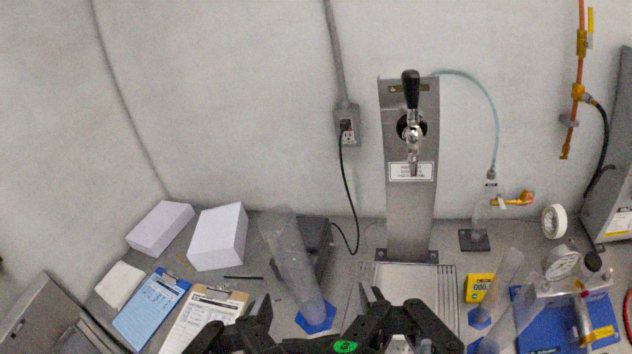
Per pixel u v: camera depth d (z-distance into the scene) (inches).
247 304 27.36
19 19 17.01
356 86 26.01
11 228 19.40
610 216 15.47
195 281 31.64
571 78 16.13
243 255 34.18
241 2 24.14
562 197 23.00
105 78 35.11
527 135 21.61
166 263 35.60
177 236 41.06
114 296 29.90
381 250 29.67
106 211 36.37
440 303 21.20
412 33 21.04
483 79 20.77
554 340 12.91
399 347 18.78
